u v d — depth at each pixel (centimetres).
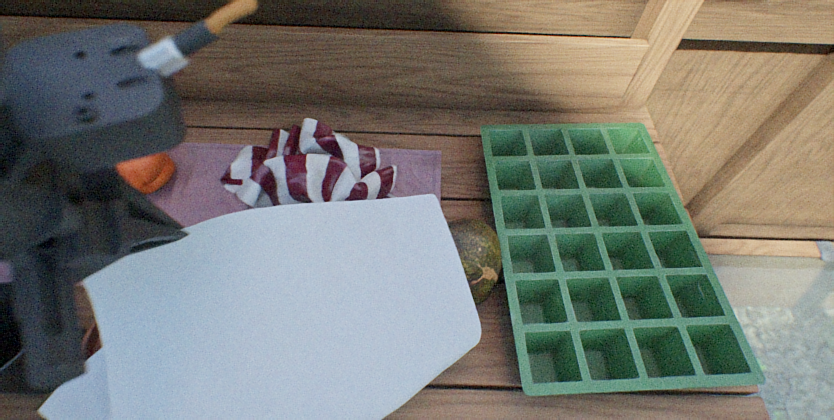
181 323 29.4
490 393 40.8
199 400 29.0
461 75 58.4
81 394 32.3
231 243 29.7
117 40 16.1
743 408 40.7
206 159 56.5
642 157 52.3
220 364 29.5
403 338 34.0
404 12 60.8
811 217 109.8
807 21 60.8
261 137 59.2
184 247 28.9
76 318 18.9
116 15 62.1
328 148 51.4
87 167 16.1
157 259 28.6
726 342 40.7
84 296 45.3
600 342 42.2
